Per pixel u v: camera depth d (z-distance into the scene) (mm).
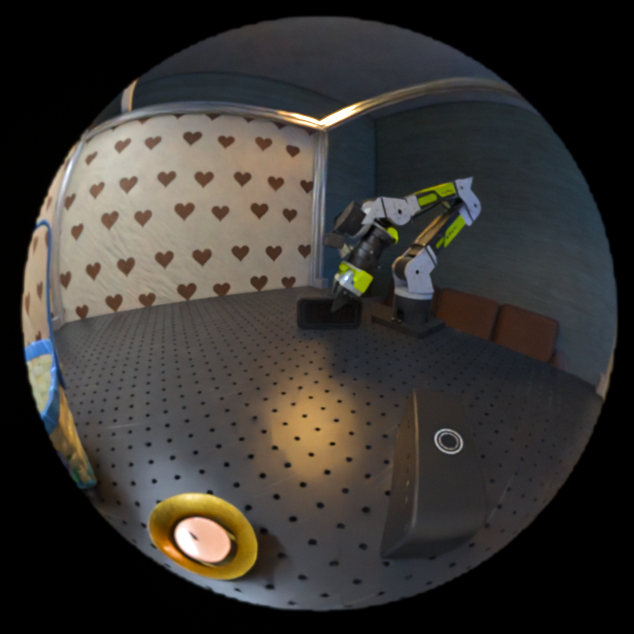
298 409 255
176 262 647
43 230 190
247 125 621
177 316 542
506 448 163
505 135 997
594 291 685
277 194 782
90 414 164
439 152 1599
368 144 2085
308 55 905
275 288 890
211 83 992
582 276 797
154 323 484
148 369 295
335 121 671
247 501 135
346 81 1306
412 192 1964
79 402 171
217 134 577
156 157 487
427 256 477
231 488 144
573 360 915
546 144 640
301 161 790
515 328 1173
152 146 460
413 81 1106
